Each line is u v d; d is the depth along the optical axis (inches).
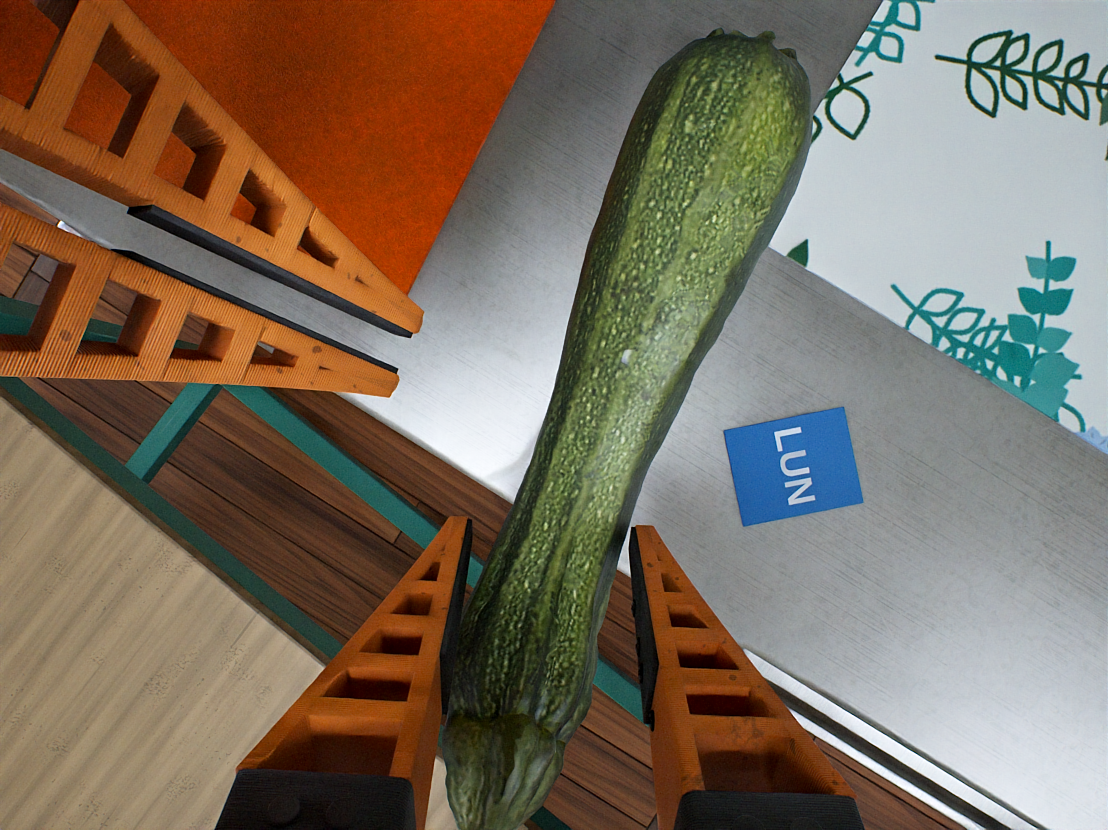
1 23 12.56
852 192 12.10
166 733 19.74
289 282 4.39
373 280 4.60
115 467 21.41
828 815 3.93
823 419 12.08
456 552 6.03
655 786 4.87
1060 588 11.94
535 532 6.20
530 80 12.38
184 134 4.08
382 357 12.37
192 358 3.99
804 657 12.06
